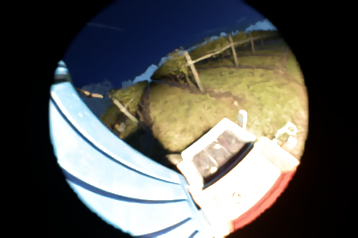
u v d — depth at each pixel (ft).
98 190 0.305
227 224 0.509
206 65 20.586
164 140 7.054
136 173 0.836
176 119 8.509
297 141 1.354
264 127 3.269
